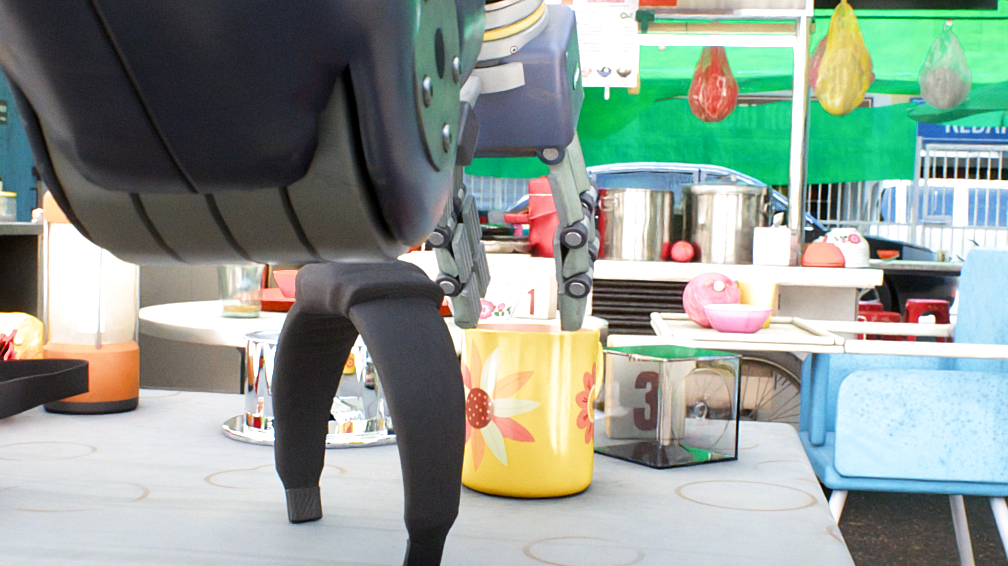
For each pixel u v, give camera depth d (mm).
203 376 5610
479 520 693
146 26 217
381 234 277
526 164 13772
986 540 3749
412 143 268
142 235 277
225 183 254
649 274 3918
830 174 13326
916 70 8836
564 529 679
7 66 246
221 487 757
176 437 922
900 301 10655
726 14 4062
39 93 241
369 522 681
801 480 832
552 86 606
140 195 266
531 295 2171
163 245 282
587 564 610
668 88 9498
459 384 587
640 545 649
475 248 719
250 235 274
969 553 2251
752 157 13426
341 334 661
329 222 268
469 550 629
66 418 991
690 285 2126
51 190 271
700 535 674
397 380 569
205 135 240
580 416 756
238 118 238
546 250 4182
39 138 263
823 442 2076
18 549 606
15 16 222
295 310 635
